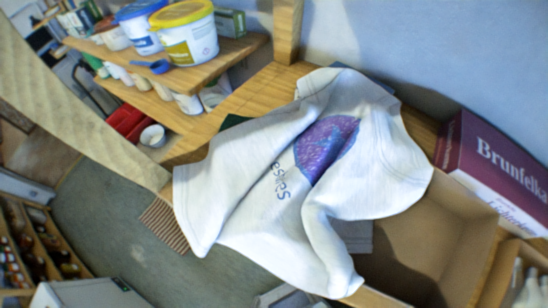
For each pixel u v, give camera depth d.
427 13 0.178
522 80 0.156
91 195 1.654
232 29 0.321
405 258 0.215
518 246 0.170
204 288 1.357
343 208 0.198
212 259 1.470
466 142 0.215
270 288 1.379
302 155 0.209
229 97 0.327
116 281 1.200
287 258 0.175
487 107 0.230
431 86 0.272
